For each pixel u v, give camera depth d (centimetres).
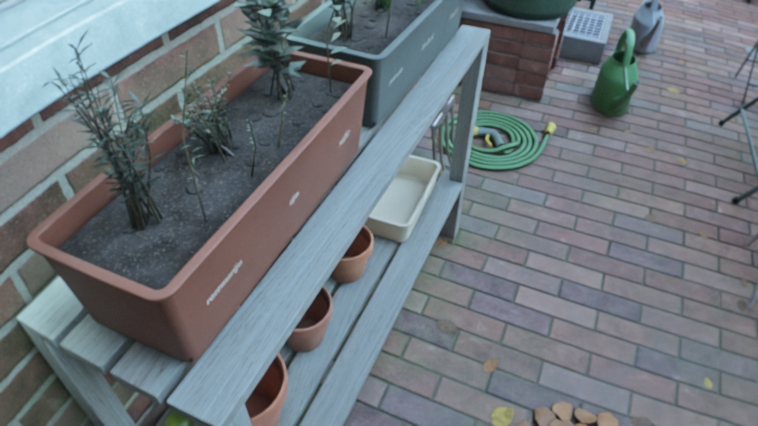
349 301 115.1
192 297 51.0
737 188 179.9
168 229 55.2
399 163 83.5
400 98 99.6
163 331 52.0
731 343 133.5
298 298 63.4
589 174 184.1
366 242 118.0
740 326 137.3
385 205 137.8
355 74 77.9
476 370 127.7
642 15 246.6
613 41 262.7
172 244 53.6
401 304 115.1
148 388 54.6
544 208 170.9
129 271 50.9
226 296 57.9
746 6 311.2
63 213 53.7
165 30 67.1
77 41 55.5
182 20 69.4
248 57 91.7
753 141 201.5
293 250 69.2
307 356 105.1
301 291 64.2
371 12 97.4
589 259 154.9
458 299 143.2
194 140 67.0
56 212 53.7
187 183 60.7
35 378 66.8
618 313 140.7
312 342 103.2
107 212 57.0
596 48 239.4
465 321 138.1
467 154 139.3
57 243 53.7
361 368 103.3
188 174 61.9
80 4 58.5
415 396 122.6
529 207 171.2
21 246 60.3
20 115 51.5
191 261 49.0
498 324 137.6
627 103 209.1
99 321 59.1
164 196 59.0
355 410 120.0
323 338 107.2
